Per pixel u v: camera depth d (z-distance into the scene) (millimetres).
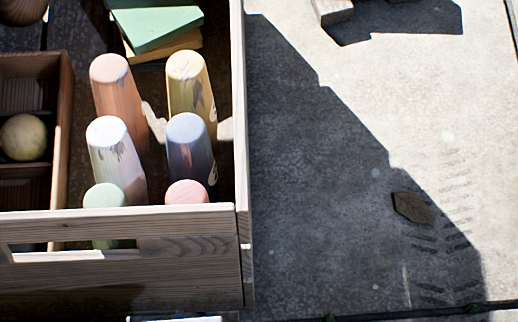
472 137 1338
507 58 1396
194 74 1125
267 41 1421
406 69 1392
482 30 1420
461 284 1240
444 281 1243
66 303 1152
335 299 1236
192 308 1179
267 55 1410
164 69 1334
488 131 1342
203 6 1394
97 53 1361
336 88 1381
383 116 1358
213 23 1380
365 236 1274
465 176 1311
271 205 1299
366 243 1270
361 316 1231
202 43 1324
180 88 1133
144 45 1285
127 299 1148
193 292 1137
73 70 1349
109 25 1394
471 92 1372
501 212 1285
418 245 1267
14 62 1302
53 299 1140
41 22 1392
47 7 1363
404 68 1393
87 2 1403
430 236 1272
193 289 1129
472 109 1359
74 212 968
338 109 1365
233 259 1061
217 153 1283
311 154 1333
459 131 1343
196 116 1099
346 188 1307
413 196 1292
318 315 1228
